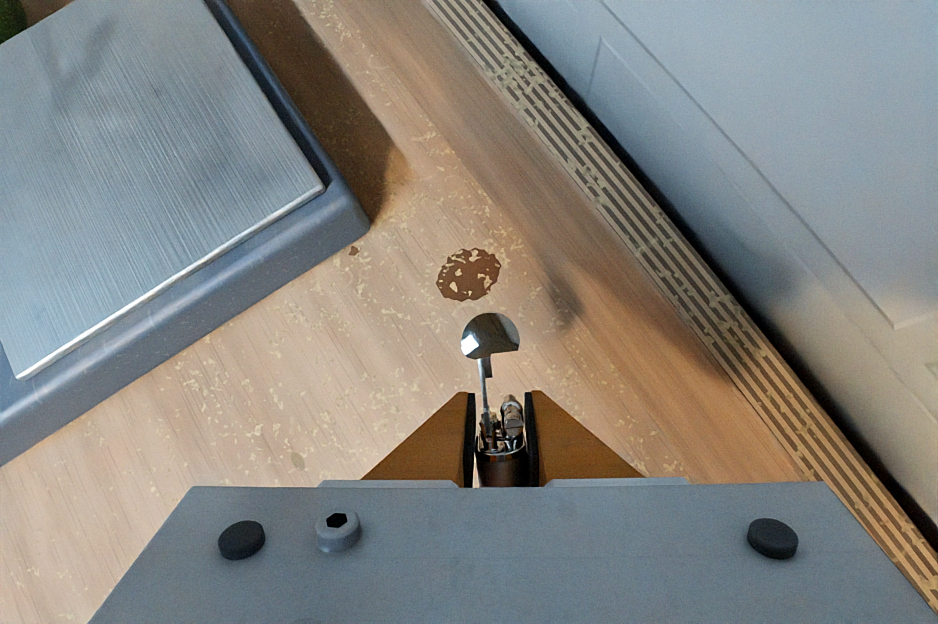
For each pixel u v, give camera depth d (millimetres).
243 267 241
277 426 267
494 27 198
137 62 262
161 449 268
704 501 77
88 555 257
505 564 68
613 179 181
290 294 284
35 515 263
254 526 73
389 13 249
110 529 260
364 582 66
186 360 278
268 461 264
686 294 170
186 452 267
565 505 78
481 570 67
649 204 178
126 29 267
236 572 68
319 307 281
